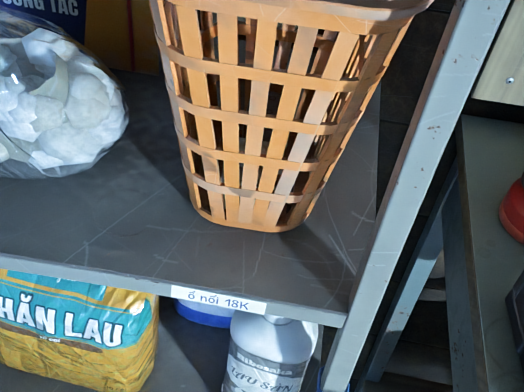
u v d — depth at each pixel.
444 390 1.177
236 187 0.526
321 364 1.248
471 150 0.748
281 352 0.657
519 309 0.582
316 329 0.674
